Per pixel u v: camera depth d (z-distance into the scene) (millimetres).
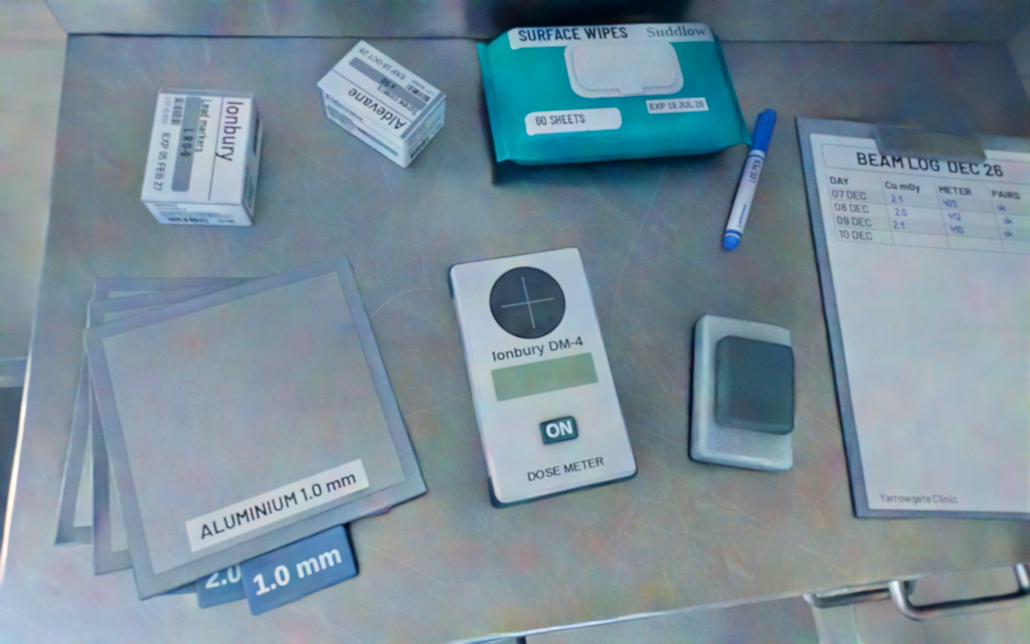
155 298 419
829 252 513
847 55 590
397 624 390
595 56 484
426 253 470
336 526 384
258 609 364
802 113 561
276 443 393
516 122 470
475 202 489
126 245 442
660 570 421
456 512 416
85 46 486
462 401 439
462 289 433
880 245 522
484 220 485
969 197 551
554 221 493
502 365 420
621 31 500
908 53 601
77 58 482
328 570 375
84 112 469
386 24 512
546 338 430
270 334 414
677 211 511
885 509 453
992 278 527
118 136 467
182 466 382
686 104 486
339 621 386
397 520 409
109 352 397
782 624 1296
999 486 469
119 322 404
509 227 486
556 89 474
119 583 377
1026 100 602
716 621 1280
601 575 415
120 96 477
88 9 469
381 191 481
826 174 538
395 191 483
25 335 1074
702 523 435
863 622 1195
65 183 450
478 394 414
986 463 473
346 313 426
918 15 572
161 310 410
